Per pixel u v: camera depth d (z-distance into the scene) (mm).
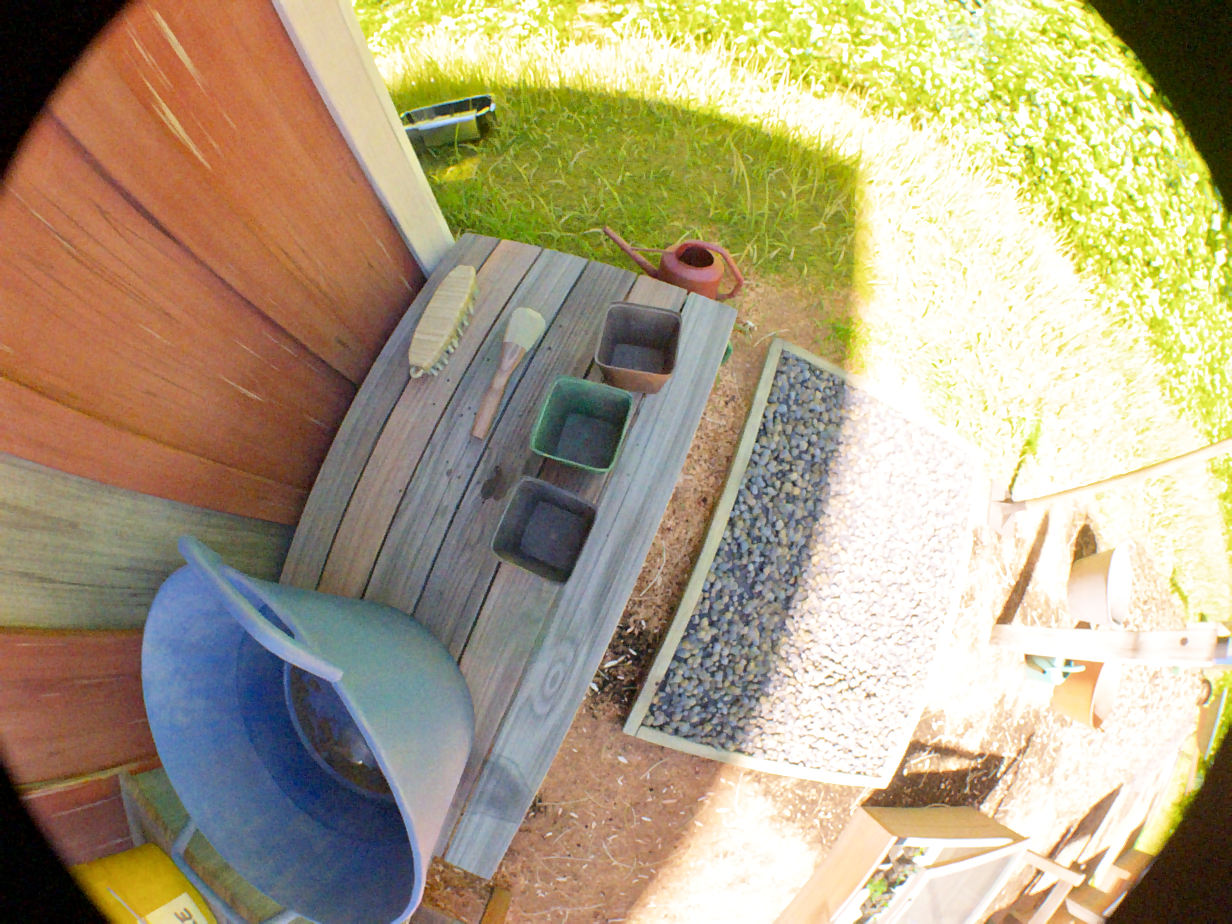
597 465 537
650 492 530
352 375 576
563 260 619
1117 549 791
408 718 273
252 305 344
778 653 1020
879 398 1146
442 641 489
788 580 1088
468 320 596
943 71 1008
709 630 1003
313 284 430
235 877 170
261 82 174
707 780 955
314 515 530
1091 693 643
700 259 1215
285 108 227
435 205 561
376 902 189
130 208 128
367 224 467
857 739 910
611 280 607
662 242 1329
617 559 512
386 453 549
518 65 1608
